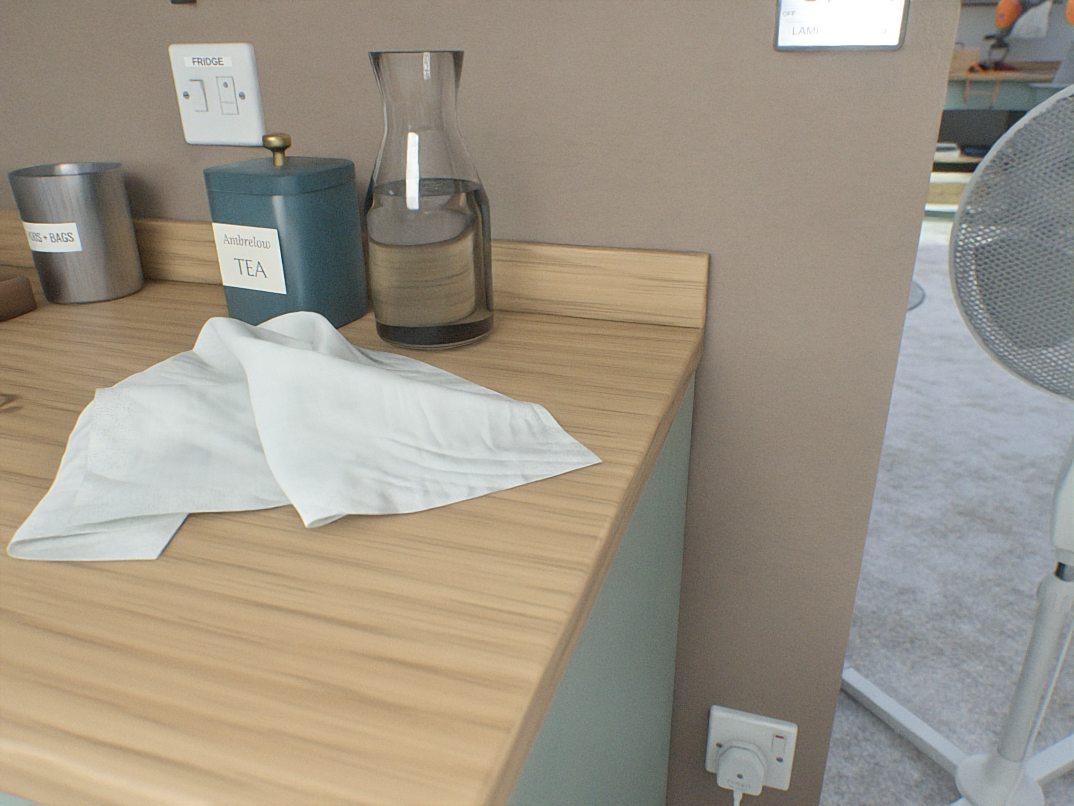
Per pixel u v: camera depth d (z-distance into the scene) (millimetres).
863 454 676
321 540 387
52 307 739
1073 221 987
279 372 470
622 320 679
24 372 592
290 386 464
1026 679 1164
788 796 847
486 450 466
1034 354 1072
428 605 341
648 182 645
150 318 706
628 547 467
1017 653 1602
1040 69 5220
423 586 353
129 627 331
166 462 436
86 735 279
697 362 651
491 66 648
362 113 699
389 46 668
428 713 286
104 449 437
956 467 2293
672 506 633
